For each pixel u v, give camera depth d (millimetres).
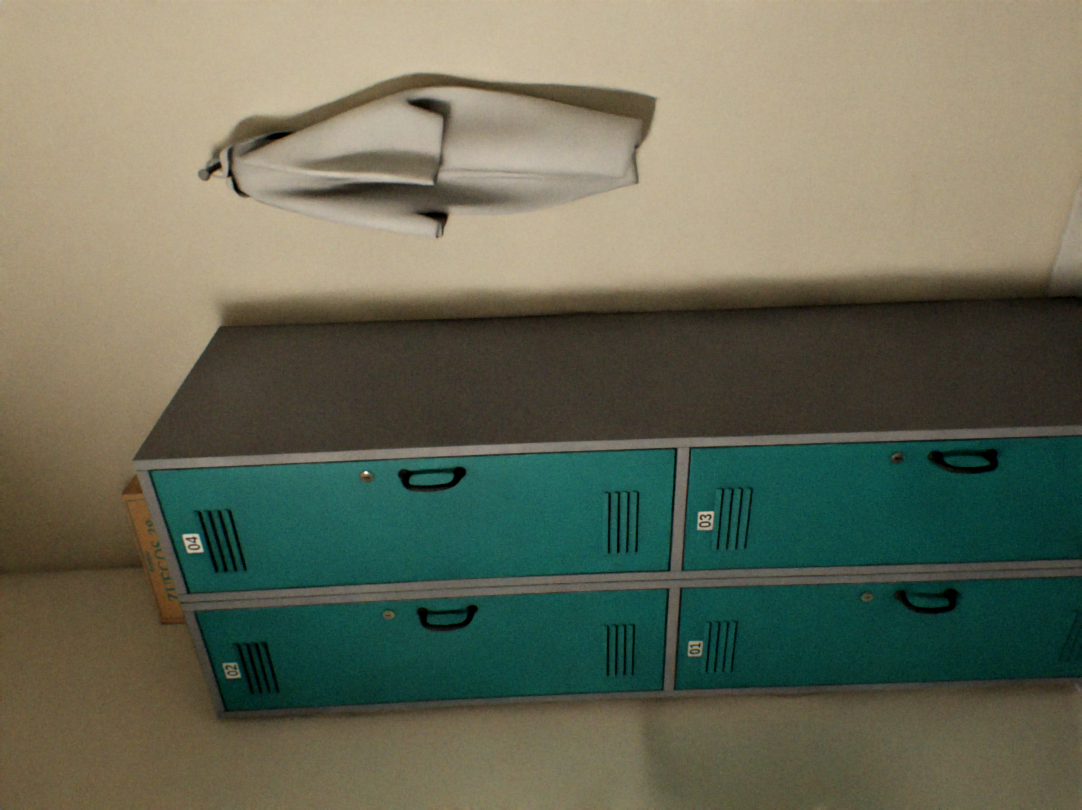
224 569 1472
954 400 1444
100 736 1681
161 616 1687
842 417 1407
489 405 1460
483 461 1377
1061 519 1478
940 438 1381
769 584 1537
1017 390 1467
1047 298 1758
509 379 1532
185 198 1613
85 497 1965
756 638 1608
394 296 1730
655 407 1443
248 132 1554
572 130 1466
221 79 1505
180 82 1506
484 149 1472
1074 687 1729
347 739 1659
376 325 1724
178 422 1439
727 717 1681
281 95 1522
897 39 1509
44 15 1445
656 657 1626
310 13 1455
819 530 1475
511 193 1607
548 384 1514
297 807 1545
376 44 1483
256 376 1562
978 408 1422
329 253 1678
